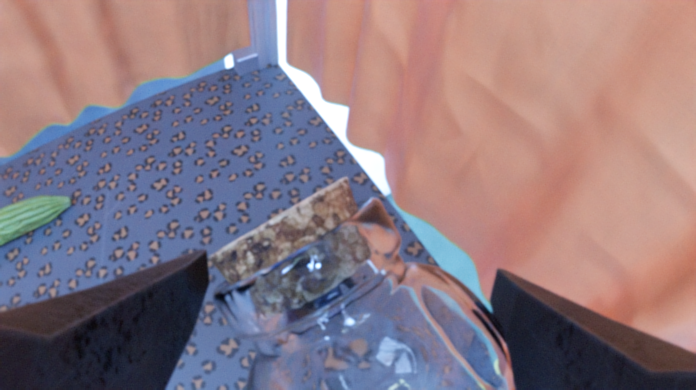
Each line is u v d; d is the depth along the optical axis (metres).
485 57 0.236
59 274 0.332
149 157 0.425
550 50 0.198
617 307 0.218
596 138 0.198
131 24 0.419
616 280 0.222
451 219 0.367
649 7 0.141
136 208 0.385
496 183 0.297
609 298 0.229
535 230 0.269
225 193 0.405
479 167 0.300
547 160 0.246
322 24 0.422
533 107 0.232
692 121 0.139
